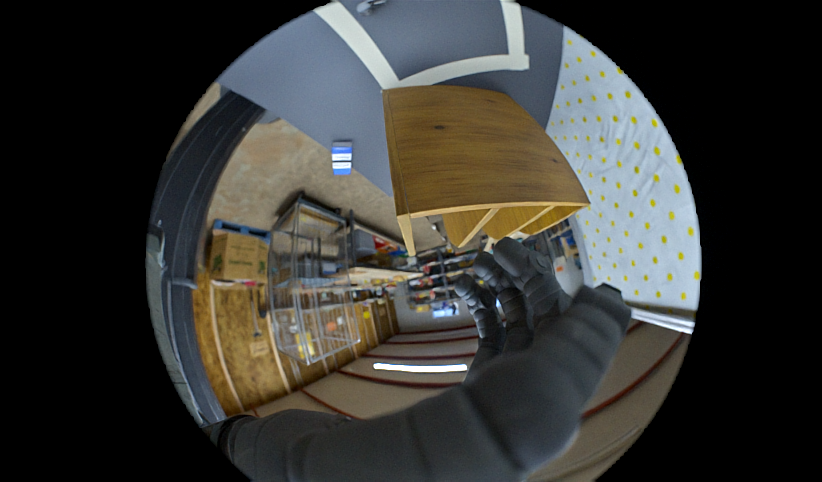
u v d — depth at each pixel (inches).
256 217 48.44
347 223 88.08
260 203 42.22
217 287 42.16
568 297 2.18
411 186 5.29
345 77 5.15
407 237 7.38
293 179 40.69
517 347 2.63
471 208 5.40
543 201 5.35
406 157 5.57
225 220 35.80
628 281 5.93
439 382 96.80
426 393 85.01
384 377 114.09
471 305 4.49
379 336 216.06
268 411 39.77
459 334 199.30
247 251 49.92
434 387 90.49
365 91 7.00
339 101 7.13
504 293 3.60
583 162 8.28
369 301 208.72
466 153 5.67
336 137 10.76
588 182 8.86
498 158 5.69
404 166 5.47
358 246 76.71
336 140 11.12
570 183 5.72
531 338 2.64
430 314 260.26
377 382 105.59
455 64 5.33
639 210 3.63
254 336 63.50
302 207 48.13
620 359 31.28
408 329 270.88
